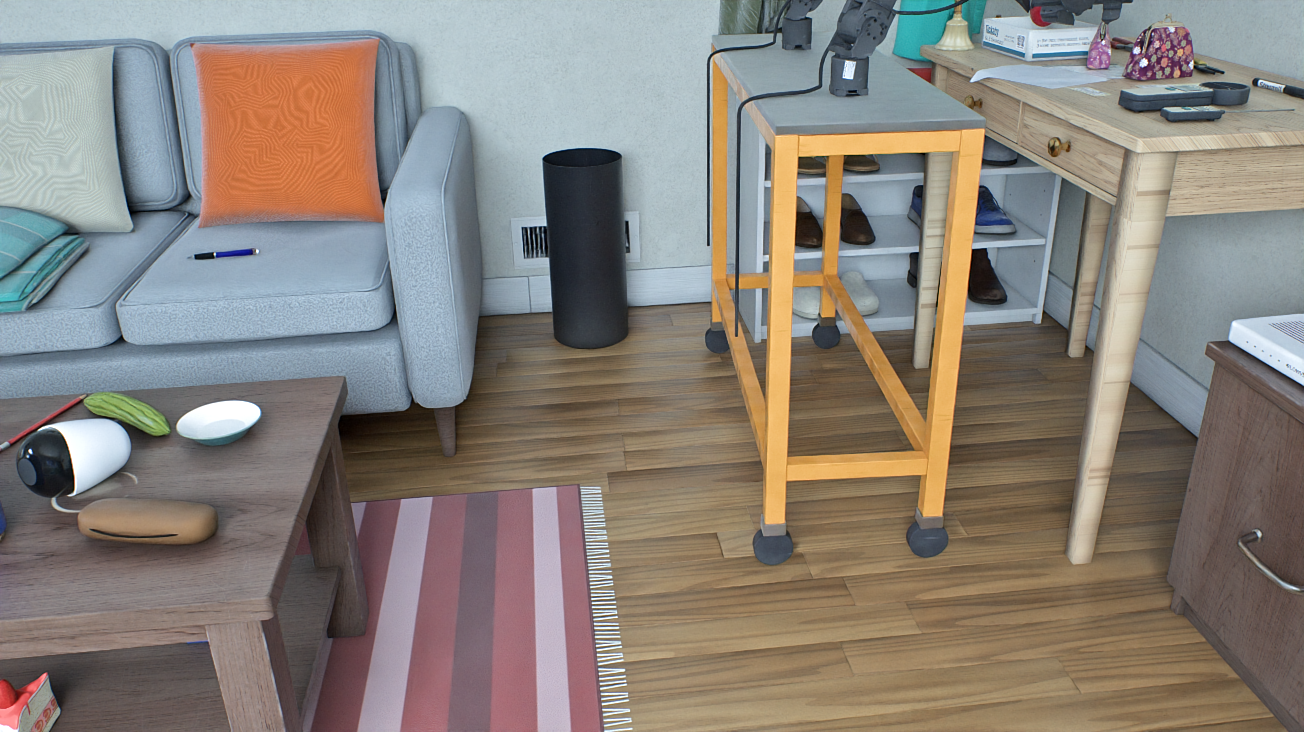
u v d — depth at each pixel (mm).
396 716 1544
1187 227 2255
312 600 1570
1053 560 1867
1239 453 1502
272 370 2066
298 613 1543
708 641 1690
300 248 2153
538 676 1615
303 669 1433
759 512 2026
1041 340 2730
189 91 2360
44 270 1959
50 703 1344
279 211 2265
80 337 1962
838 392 2484
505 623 1731
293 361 2063
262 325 1994
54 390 2030
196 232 2273
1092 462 1762
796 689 1586
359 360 2079
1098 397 1719
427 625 1731
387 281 2054
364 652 1673
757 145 2550
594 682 1600
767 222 2908
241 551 1184
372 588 1824
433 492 2118
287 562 1190
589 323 2706
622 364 2651
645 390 2515
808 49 2170
